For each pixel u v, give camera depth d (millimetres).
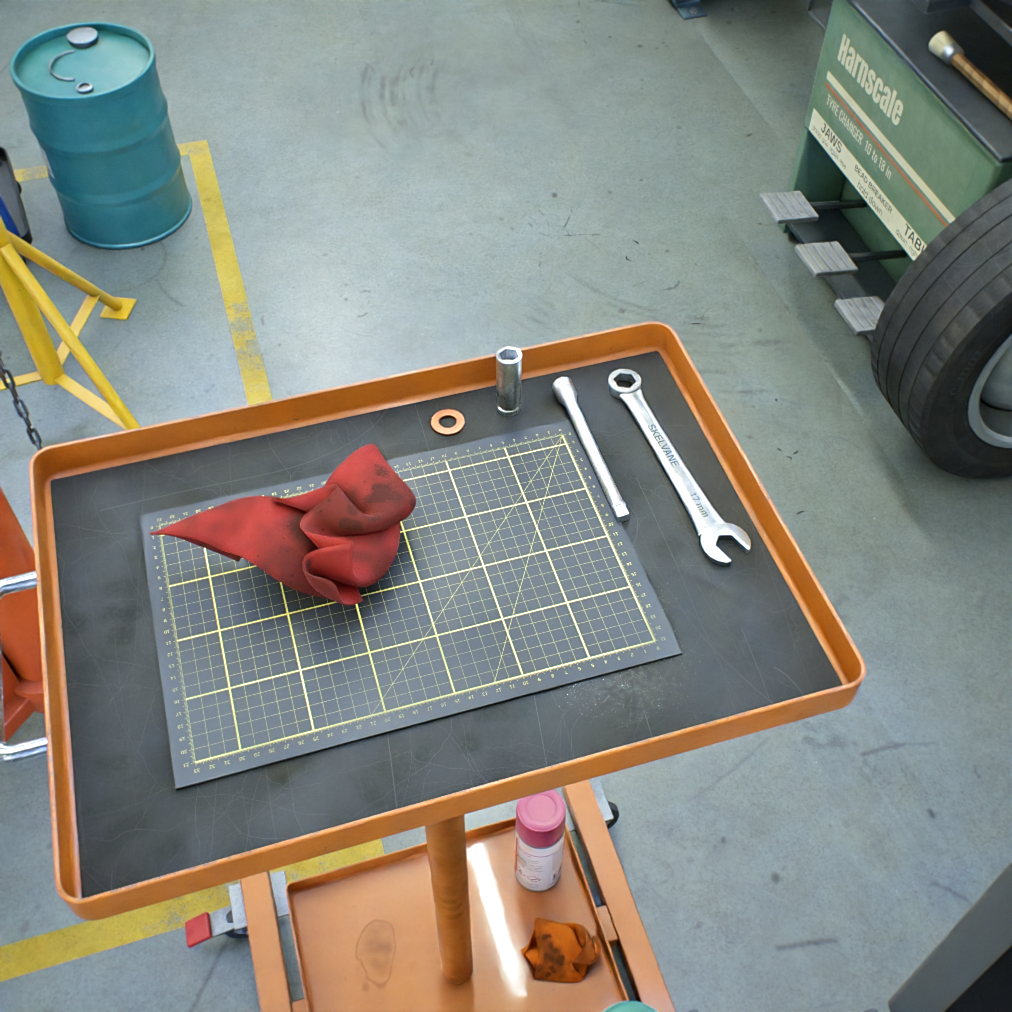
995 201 1932
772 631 867
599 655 850
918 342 2008
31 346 2246
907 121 2194
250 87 3141
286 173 2908
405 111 3076
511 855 1687
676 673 844
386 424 995
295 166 2926
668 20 3356
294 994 1693
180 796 785
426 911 1638
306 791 787
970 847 1832
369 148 2974
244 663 846
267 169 2918
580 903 1645
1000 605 2112
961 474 2227
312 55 3240
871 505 2255
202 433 974
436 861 1267
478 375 1017
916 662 2038
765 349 2523
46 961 1723
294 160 2941
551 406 1009
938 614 2100
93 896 713
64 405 2415
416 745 808
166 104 2625
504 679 837
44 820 1857
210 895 1781
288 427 994
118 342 2532
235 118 3053
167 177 2671
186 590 885
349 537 867
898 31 2204
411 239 2751
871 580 2146
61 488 951
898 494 2272
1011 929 624
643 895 1782
